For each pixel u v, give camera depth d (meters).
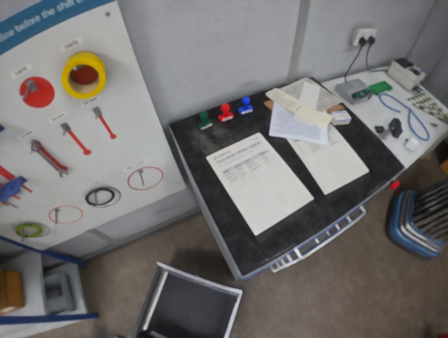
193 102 0.787
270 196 0.610
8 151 0.478
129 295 1.276
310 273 1.318
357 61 1.012
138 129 0.702
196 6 0.500
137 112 0.646
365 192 0.599
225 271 1.364
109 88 0.533
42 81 0.409
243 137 0.734
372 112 0.877
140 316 1.006
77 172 0.702
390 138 0.789
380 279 1.229
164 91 0.688
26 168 0.560
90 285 1.301
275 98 0.830
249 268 0.508
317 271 1.320
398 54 1.131
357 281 1.248
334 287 1.247
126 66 0.509
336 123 0.746
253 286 1.301
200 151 0.710
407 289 1.152
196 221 1.567
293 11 0.626
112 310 1.212
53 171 0.636
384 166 0.646
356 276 1.268
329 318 1.138
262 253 0.527
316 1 0.617
